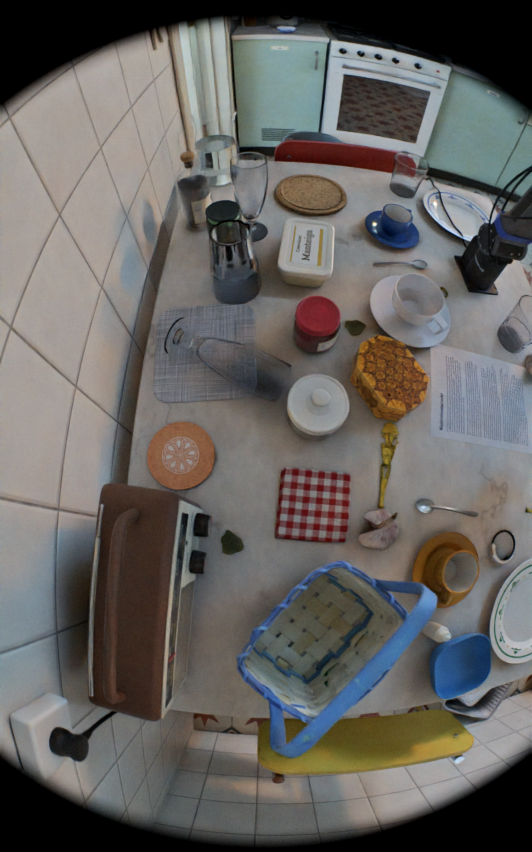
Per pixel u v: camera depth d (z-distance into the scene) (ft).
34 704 0.802
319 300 1.743
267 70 3.772
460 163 5.124
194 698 1.445
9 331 0.904
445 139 4.656
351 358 1.903
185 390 1.857
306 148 2.345
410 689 1.433
